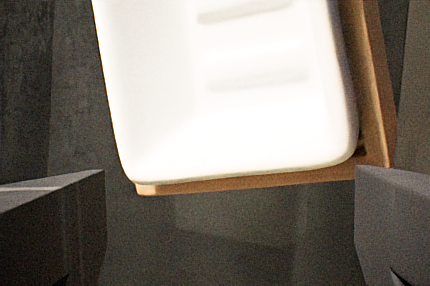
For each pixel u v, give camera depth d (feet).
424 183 0.338
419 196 0.313
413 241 0.321
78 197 0.368
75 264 0.364
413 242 0.321
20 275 0.302
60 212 0.345
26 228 0.308
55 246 0.339
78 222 0.368
